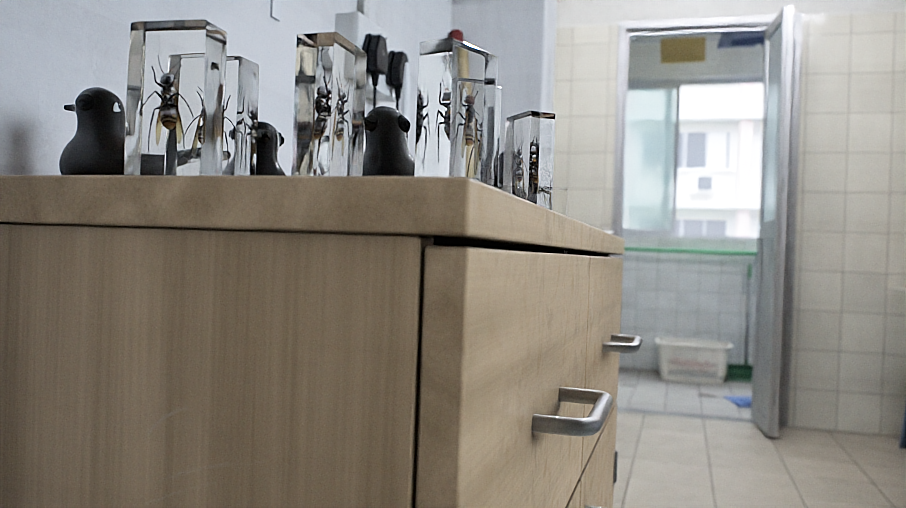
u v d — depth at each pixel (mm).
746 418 3987
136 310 323
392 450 288
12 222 341
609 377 894
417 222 281
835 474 2954
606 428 882
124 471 324
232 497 308
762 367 3725
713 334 5527
